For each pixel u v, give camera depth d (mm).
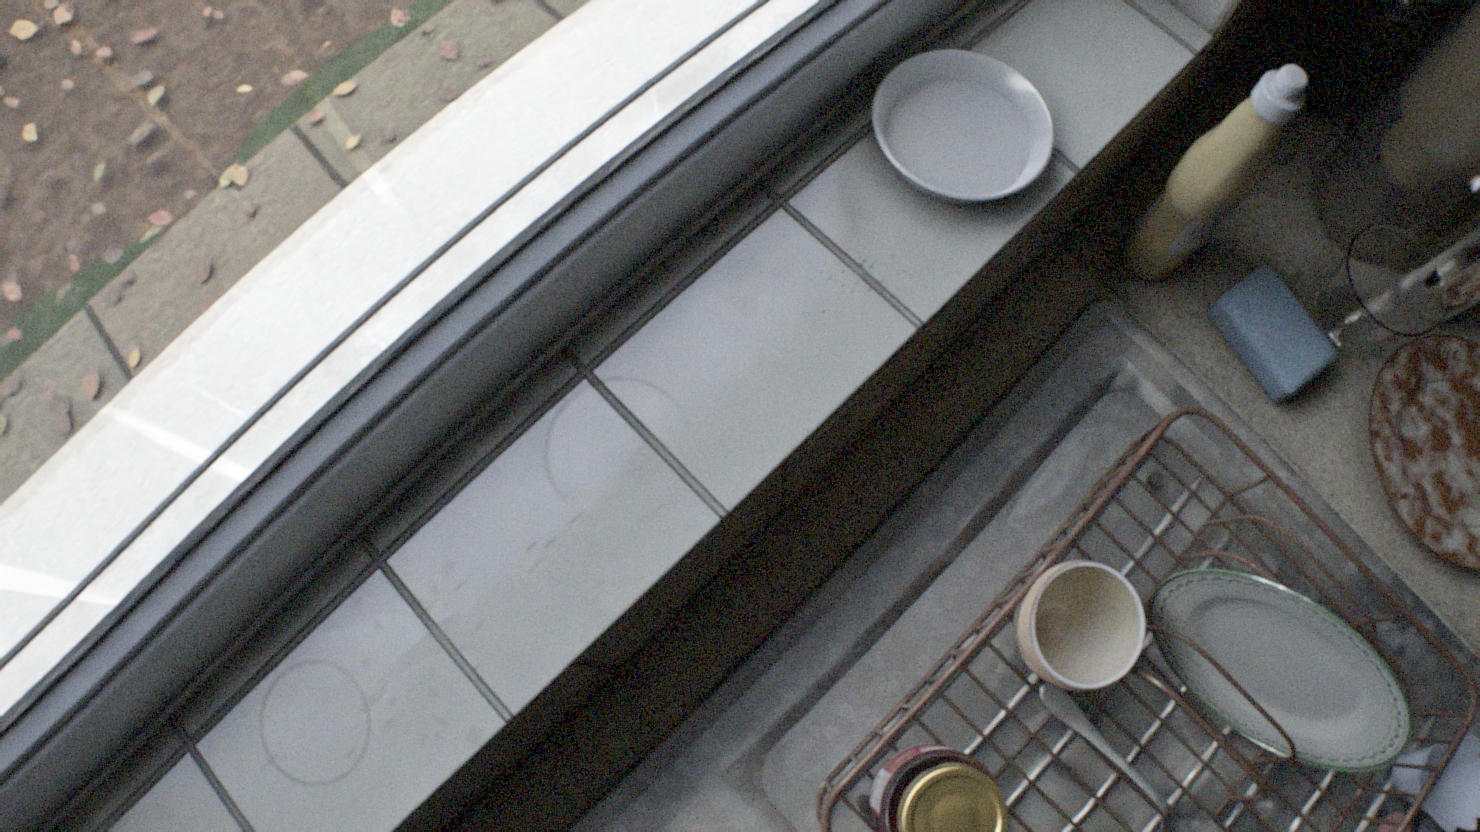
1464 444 611
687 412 470
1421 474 604
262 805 406
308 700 423
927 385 635
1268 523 526
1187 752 559
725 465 461
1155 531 604
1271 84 468
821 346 481
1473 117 514
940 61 522
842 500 610
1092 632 550
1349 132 710
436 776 413
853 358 479
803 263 496
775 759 562
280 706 422
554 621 437
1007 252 522
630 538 450
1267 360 610
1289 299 622
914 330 484
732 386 474
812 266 495
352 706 423
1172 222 588
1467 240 570
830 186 511
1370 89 726
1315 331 614
